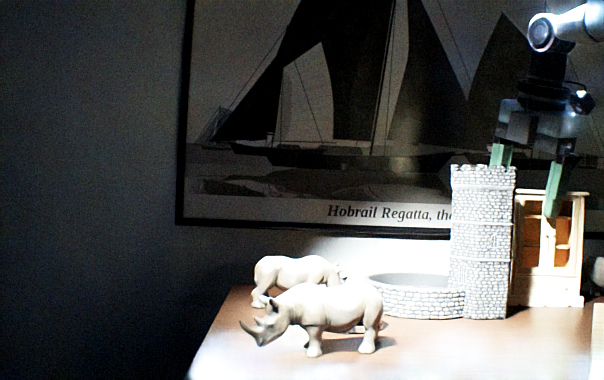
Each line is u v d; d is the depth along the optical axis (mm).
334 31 984
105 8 981
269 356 471
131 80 983
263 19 980
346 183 984
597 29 582
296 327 578
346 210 984
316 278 679
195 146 975
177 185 966
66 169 977
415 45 990
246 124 978
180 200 968
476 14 994
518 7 997
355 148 985
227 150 977
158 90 984
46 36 977
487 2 995
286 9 982
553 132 669
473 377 426
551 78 672
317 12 984
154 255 983
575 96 722
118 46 982
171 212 984
